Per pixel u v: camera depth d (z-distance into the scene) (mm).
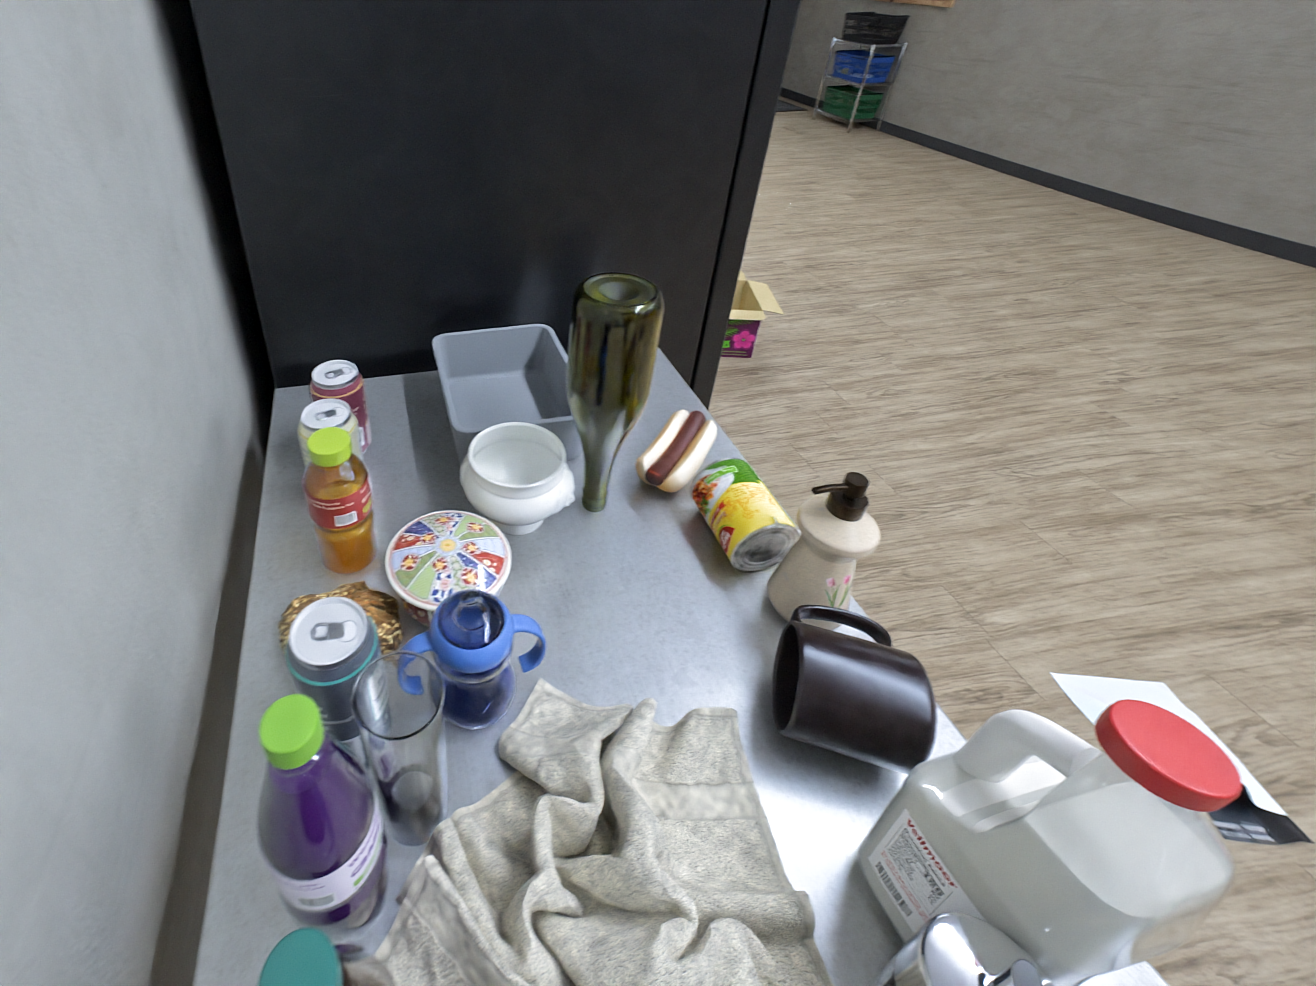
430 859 437
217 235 942
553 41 808
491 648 491
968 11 4838
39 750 370
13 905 340
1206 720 1442
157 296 653
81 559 439
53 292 442
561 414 899
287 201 852
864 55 5789
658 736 535
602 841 458
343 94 795
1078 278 3247
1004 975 317
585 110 862
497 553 632
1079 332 2808
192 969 561
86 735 422
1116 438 2220
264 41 747
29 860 354
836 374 2554
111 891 437
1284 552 1824
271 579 677
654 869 402
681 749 508
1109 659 1551
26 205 420
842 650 508
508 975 383
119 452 520
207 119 956
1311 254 3304
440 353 942
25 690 362
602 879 418
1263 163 3431
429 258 935
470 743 536
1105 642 1587
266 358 1234
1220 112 3564
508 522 681
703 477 717
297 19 742
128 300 575
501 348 964
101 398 498
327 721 459
